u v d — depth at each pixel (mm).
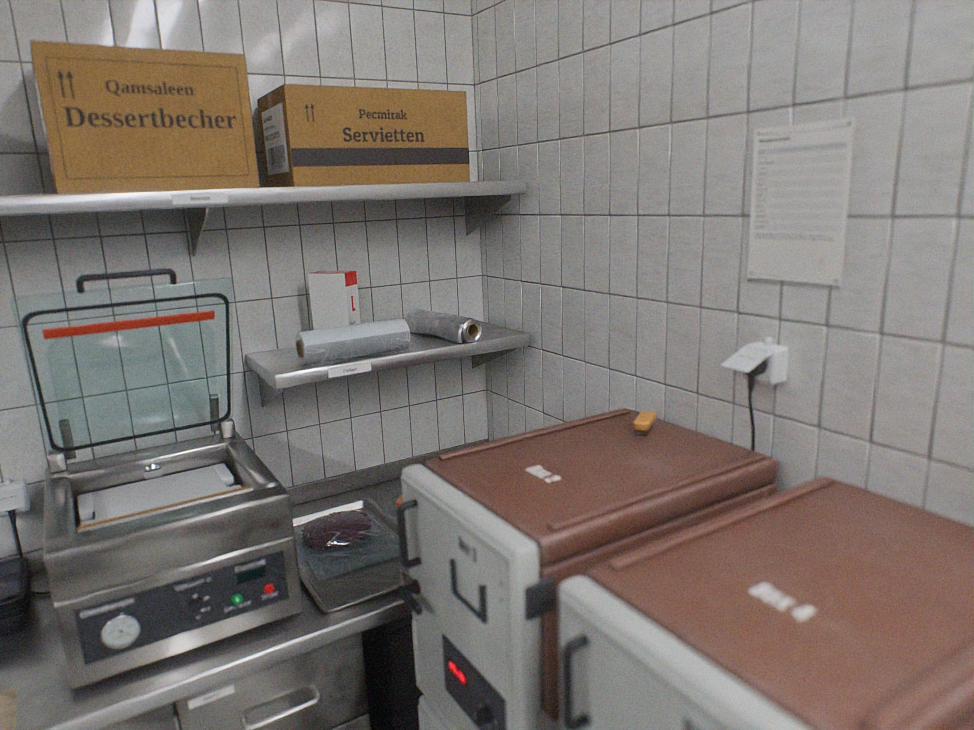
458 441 2477
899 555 1028
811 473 1412
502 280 2294
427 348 1992
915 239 1171
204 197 1596
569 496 1271
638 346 1788
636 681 880
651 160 1650
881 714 712
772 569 1004
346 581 1727
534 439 1572
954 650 817
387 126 1811
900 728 705
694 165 1543
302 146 1712
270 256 2017
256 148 1942
